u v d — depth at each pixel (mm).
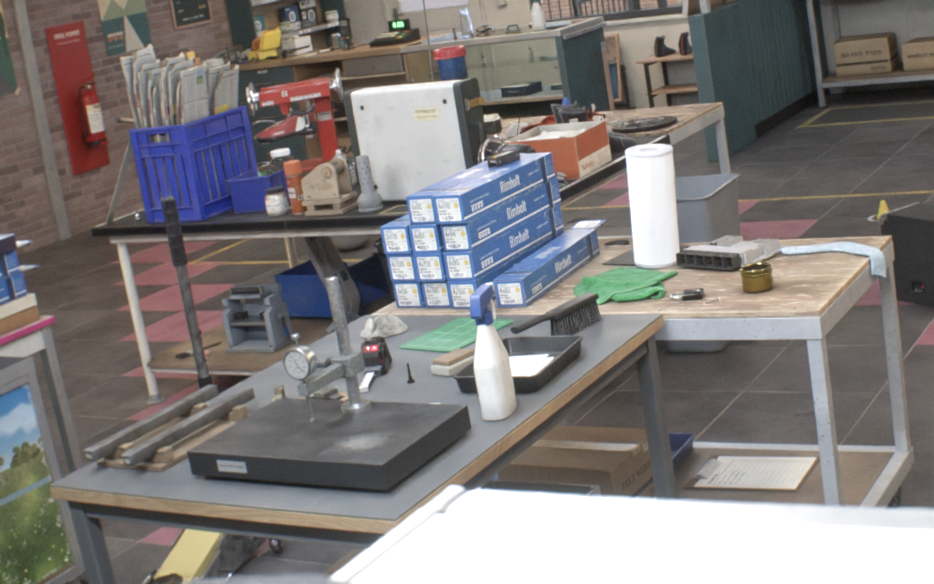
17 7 10104
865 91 11618
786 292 3531
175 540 4250
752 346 5737
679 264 3913
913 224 5861
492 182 3898
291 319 6479
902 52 10890
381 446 2671
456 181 3952
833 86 11055
